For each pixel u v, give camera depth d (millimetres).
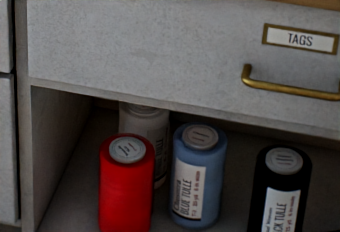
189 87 1294
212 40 1249
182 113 1779
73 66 1326
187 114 1777
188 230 1552
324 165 1693
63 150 1639
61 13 1288
